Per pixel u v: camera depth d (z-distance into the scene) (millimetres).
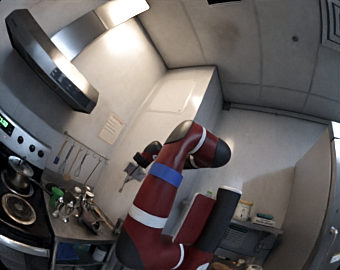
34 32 225
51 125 692
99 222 581
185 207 1210
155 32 1192
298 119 1098
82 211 578
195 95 1153
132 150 1113
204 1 709
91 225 523
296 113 1143
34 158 529
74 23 476
